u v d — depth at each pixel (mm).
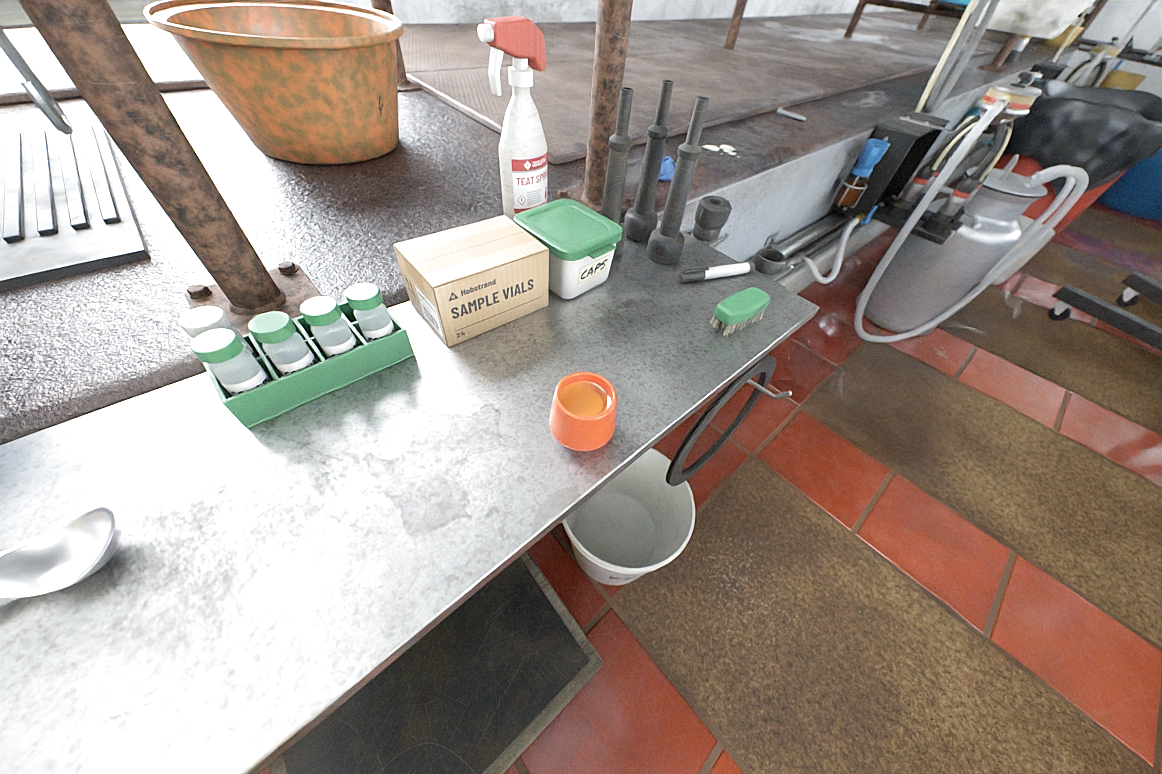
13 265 467
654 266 637
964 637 1005
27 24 1167
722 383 476
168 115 341
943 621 1024
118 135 328
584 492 365
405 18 1612
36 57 928
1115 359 1827
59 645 263
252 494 338
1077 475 1373
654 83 1334
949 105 1776
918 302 1705
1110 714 925
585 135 939
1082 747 881
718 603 1000
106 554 281
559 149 864
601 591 994
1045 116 2064
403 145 842
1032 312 2032
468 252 460
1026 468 1373
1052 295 1964
